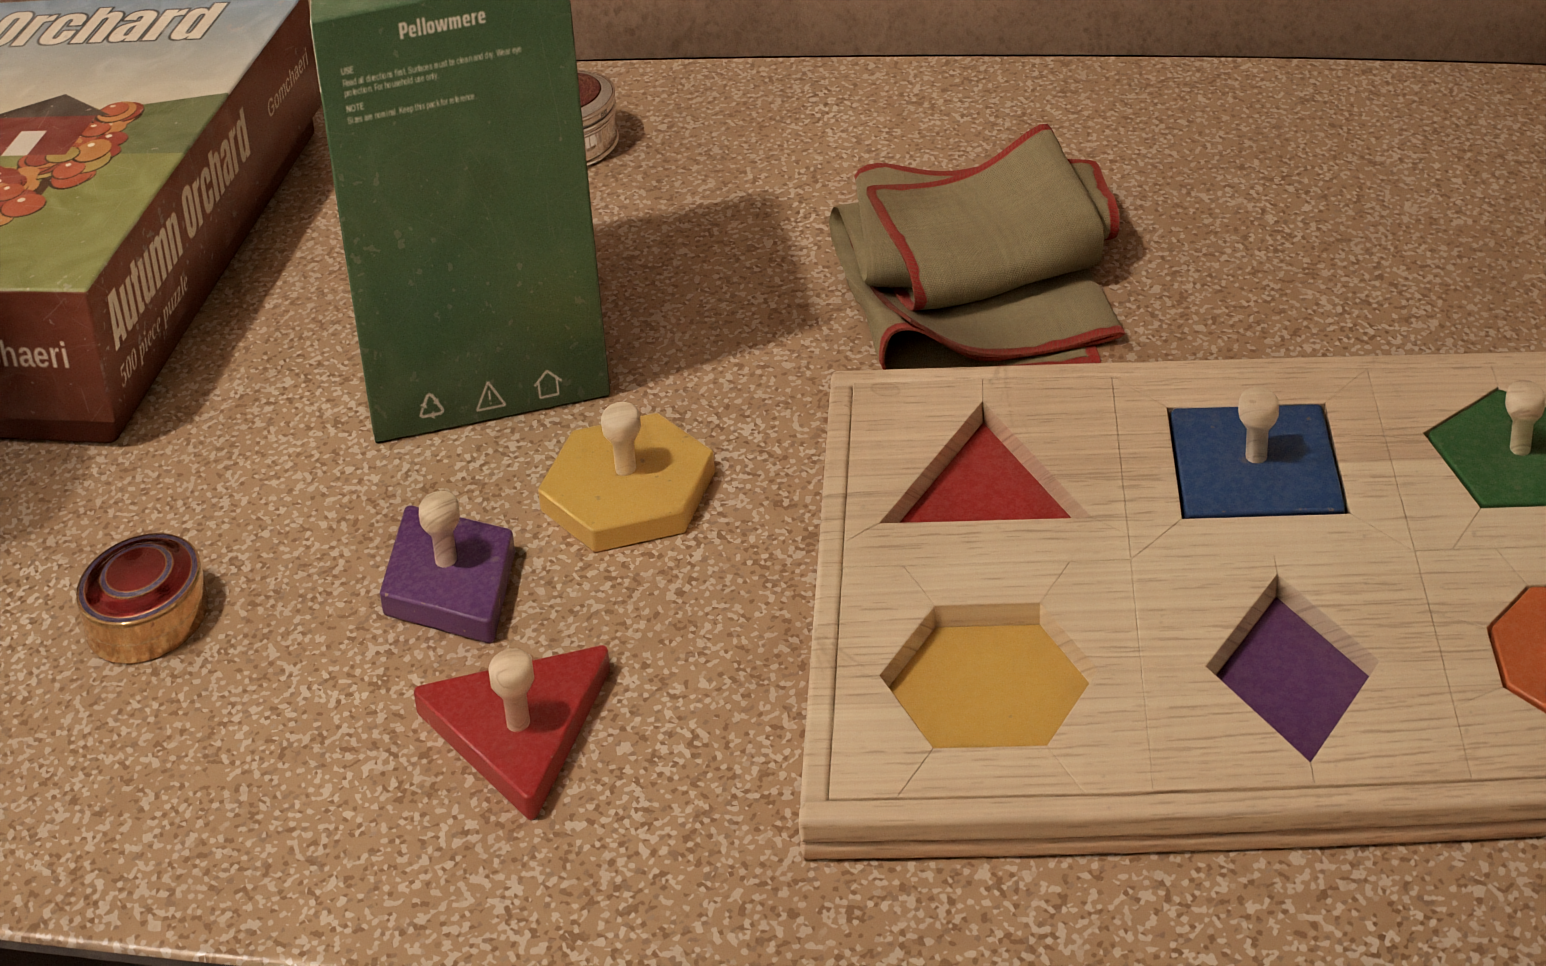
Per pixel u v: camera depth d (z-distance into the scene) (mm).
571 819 584
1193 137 848
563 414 735
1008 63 910
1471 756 551
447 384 726
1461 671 576
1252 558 622
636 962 542
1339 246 776
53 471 737
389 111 680
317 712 627
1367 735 561
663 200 844
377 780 602
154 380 776
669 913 554
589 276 719
